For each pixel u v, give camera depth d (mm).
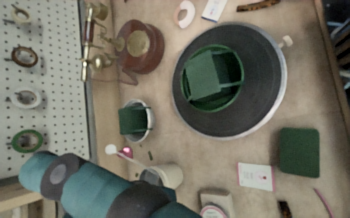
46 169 56
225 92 365
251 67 391
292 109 379
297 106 373
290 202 379
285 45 358
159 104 606
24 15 500
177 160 558
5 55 450
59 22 576
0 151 412
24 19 450
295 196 373
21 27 489
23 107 428
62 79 552
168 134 581
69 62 579
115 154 669
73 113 560
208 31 455
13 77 455
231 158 456
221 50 397
